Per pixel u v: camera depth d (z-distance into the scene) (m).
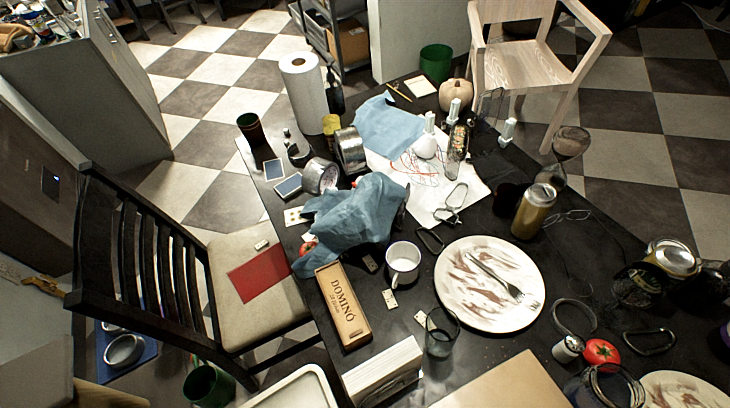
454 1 2.380
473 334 0.760
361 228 0.776
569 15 3.096
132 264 0.886
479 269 0.842
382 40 2.302
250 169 1.128
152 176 2.229
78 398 1.099
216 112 2.610
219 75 2.921
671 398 0.671
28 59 1.707
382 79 2.510
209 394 1.281
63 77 1.809
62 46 1.730
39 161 1.592
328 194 0.892
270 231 1.318
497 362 0.724
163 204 2.078
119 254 0.881
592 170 2.012
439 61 2.337
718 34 2.726
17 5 1.999
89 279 0.741
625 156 2.059
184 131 2.492
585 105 2.362
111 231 0.882
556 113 1.910
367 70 2.836
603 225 0.909
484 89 1.767
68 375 1.001
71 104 1.899
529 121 2.310
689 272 0.658
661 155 2.044
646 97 2.360
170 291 0.978
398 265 0.873
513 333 0.757
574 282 0.820
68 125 1.957
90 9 2.045
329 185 1.041
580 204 0.954
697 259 1.647
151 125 2.158
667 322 0.757
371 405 0.688
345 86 2.720
